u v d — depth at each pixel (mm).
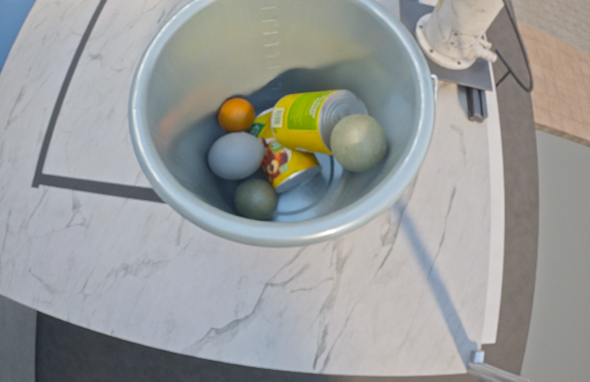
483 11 442
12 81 627
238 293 532
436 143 589
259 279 537
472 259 543
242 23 397
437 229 555
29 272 530
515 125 1442
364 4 340
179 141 400
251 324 521
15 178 572
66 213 557
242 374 1203
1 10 567
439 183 573
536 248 1309
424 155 302
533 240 1318
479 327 516
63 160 580
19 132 596
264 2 374
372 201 289
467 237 552
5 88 623
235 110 484
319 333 518
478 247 548
